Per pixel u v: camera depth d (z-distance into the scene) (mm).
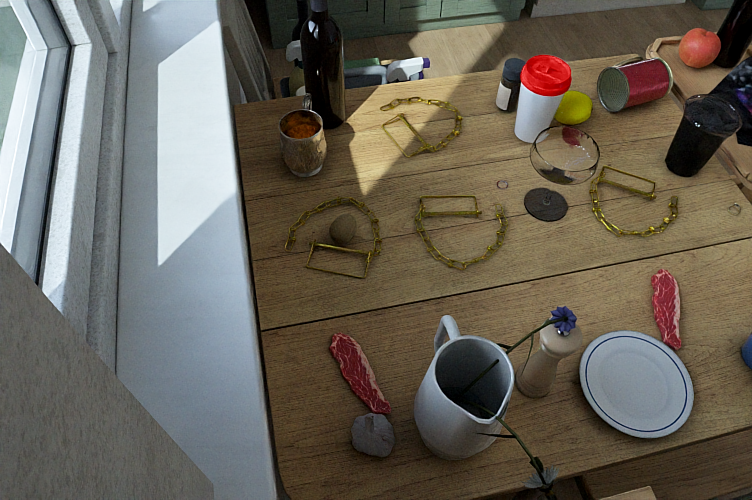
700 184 1064
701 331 886
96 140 644
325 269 940
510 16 2595
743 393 828
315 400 815
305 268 941
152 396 524
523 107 1054
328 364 846
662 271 938
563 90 999
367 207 1007
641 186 1056
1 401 181
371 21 2434
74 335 251
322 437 785
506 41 2533
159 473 338
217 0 893
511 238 982
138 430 314
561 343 700
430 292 919
